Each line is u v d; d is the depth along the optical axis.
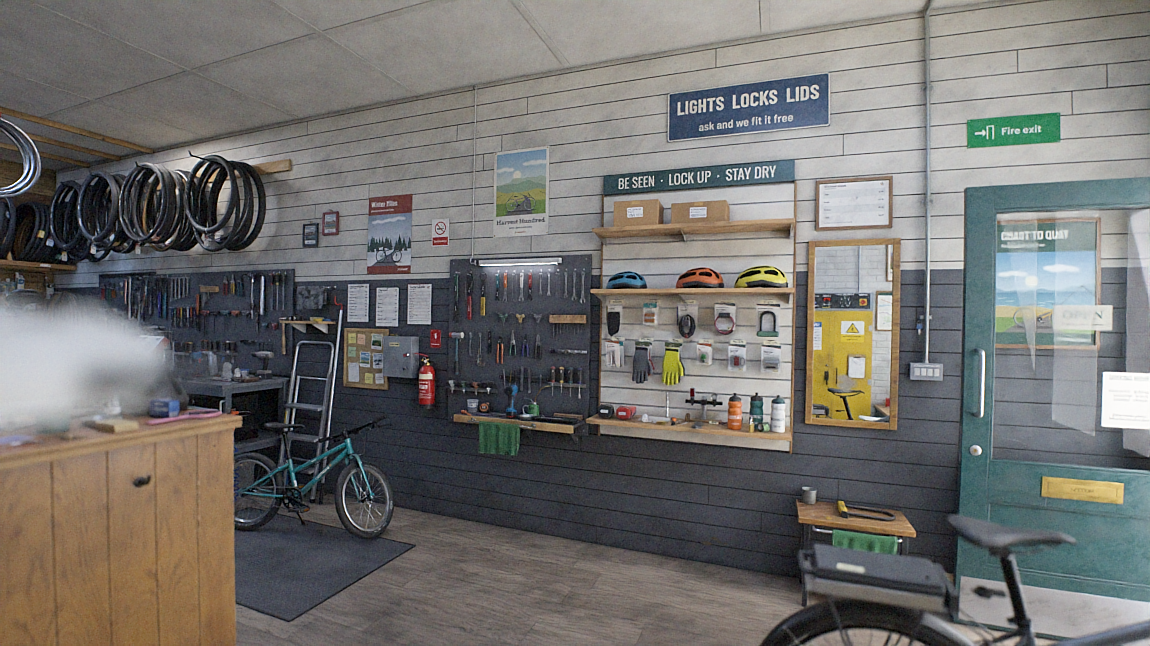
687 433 2.989
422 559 2.950
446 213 3.620
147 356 0.260
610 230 2.918
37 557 1.202
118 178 4.523
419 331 3.705
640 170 3.111
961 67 2.505
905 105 2.597
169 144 4.751
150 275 4.863
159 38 2.912
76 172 5.420
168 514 1.496
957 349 2.517
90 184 4.976
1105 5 2.283
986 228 2.291
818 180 2.737
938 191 2.546
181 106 3.885
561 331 3.278
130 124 4.239
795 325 2.794
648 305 2.979
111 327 0.256
